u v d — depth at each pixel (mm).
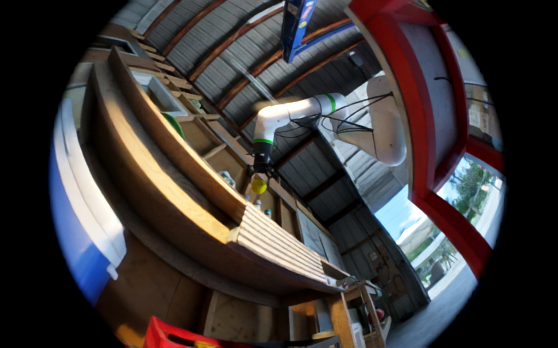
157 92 1061
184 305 333
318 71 2657
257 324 496
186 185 281
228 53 2337
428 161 123
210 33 1913
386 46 79
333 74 2648
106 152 241
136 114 211
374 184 3093
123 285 155
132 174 287
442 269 1273
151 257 381
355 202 3919
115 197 287
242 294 521
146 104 205
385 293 1375
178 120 1197
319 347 163
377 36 77
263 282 549
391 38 61
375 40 86
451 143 137
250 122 3234
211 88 2755
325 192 3856
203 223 258
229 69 2570
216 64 2450
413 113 114
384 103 253
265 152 645
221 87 2781
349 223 3542
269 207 1819
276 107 522
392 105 228
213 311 370
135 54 663
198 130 1525
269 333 470
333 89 2807
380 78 234
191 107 1621
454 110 98
